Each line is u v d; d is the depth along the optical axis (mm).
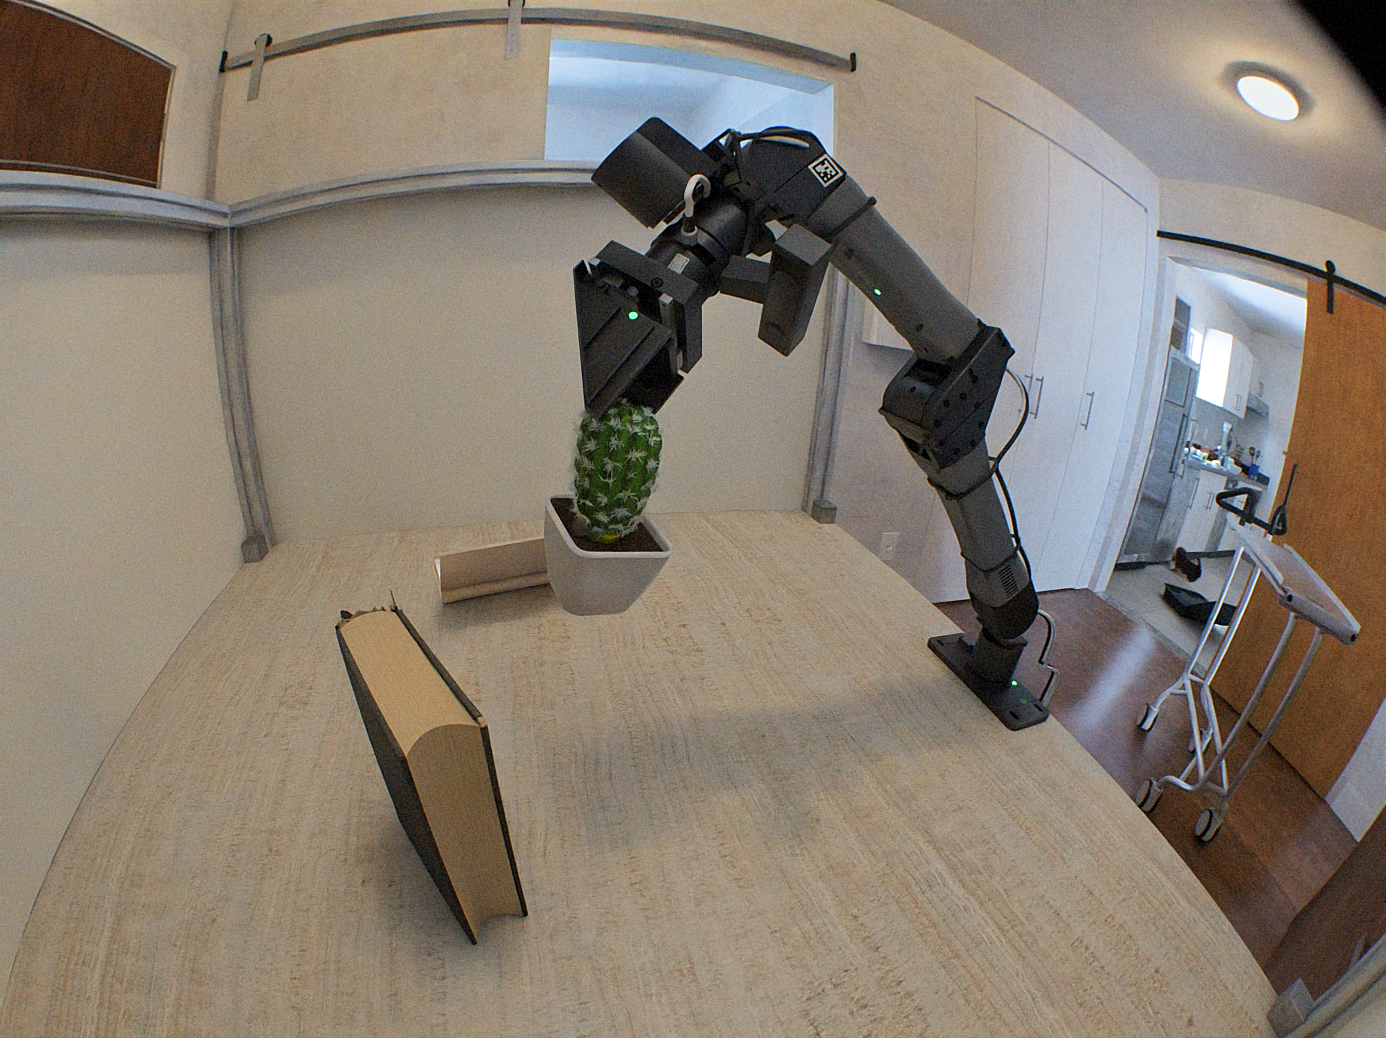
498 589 763
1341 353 750
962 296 1696
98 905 274
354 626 335
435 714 269
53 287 278
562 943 346
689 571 852
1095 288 1745
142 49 398
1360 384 691
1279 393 2787
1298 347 2328
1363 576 862
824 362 952
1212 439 3483
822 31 1097
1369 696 811
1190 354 3040
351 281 728
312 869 370
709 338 908
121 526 484
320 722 522
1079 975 280
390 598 751
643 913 371
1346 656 968
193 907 309
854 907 370
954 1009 283
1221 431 3470
